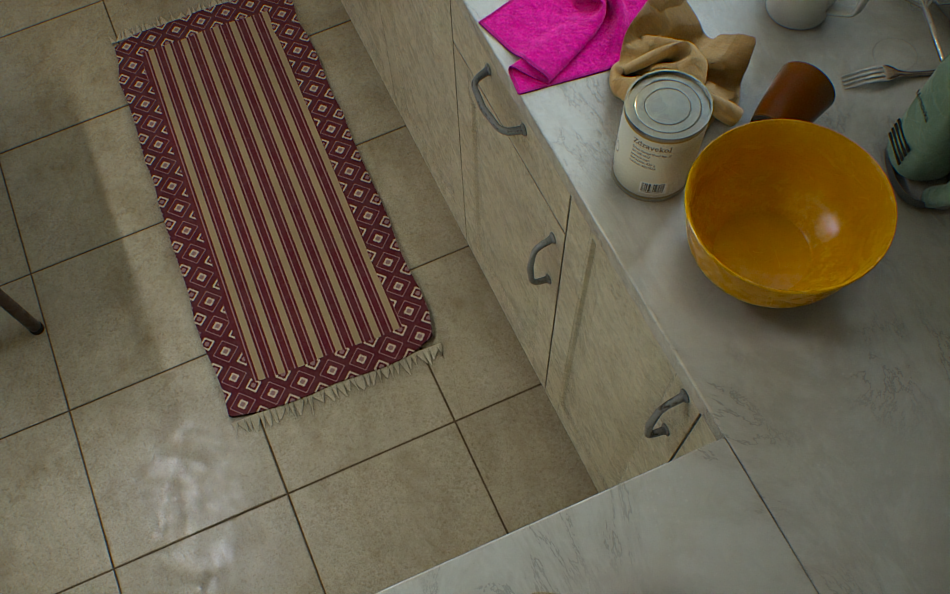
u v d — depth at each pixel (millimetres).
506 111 1253
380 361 1957
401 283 2028
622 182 1022
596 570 871
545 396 1910
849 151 921
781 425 914
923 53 1081
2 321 2072
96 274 2104
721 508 886
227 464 1900
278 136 2212
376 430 1907
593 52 1112
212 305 2040
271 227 2108
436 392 1931
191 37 2355
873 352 938
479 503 1830
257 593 1790
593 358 1354
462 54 1351
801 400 923
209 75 2300
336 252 2071
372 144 2194
